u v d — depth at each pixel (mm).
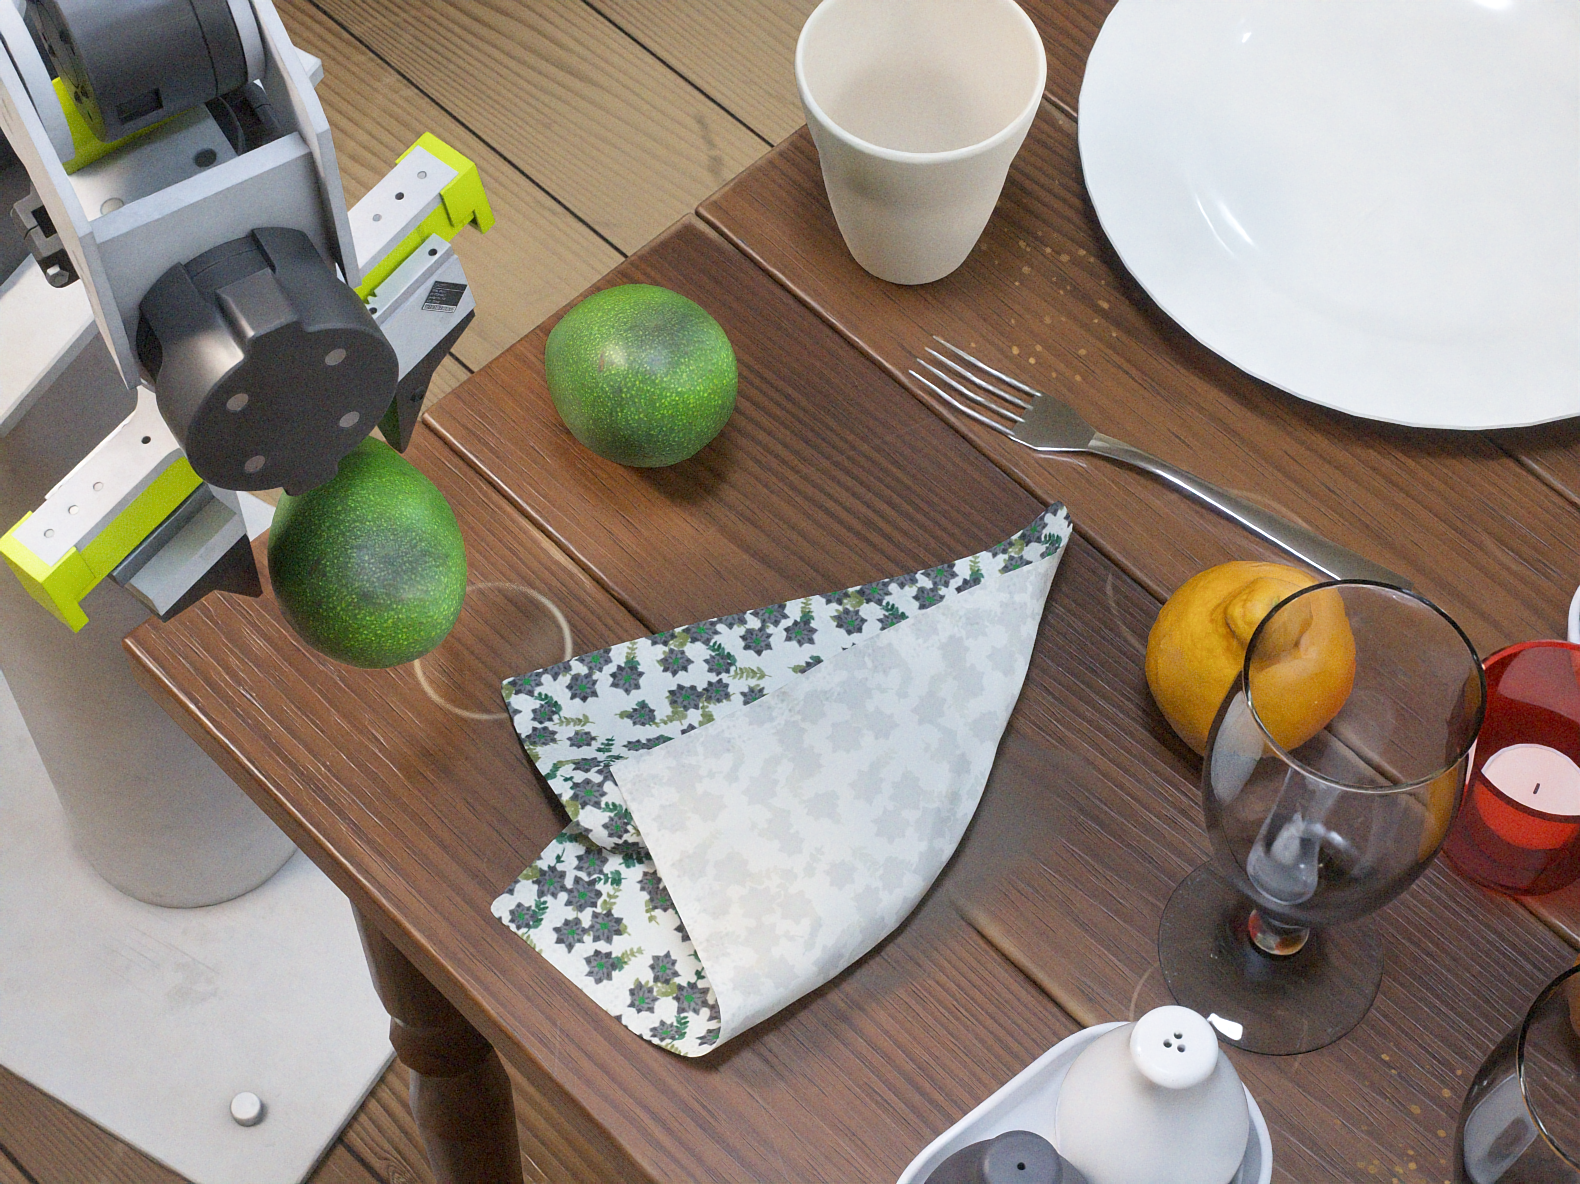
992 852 1022
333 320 781
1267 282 1128
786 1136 970
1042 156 1178
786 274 1148
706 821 995
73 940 1784
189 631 1065
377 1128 1738
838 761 1003
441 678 1056
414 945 1009
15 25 745
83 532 882
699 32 2166
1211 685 995
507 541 1085
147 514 901
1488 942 1007
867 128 1138
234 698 1051
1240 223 1153
